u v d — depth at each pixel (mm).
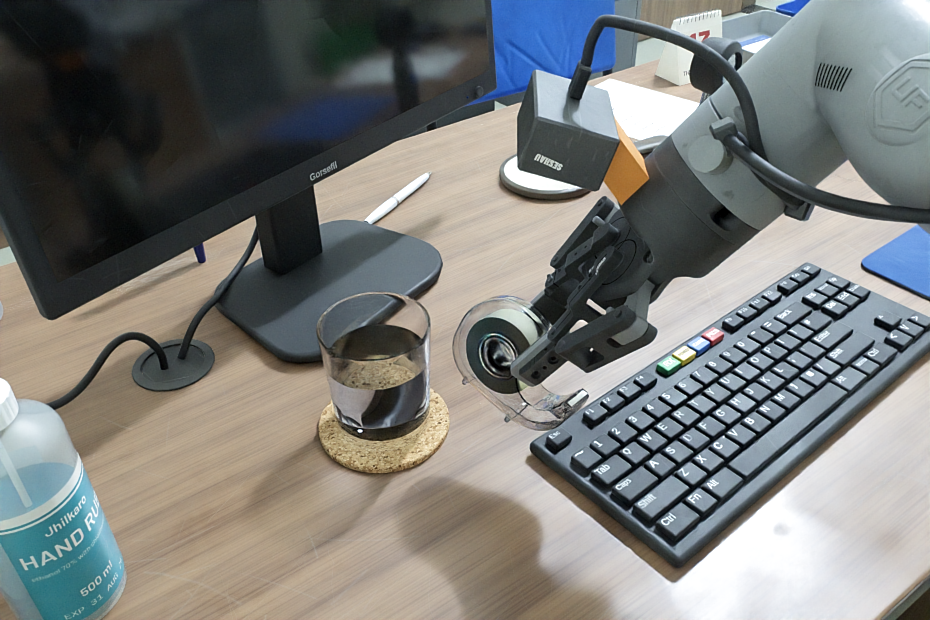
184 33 562
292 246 770
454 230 861
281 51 630
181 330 732
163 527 556
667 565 523
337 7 661
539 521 553
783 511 555
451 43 782
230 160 622
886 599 500
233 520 559
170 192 589
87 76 519
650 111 1095
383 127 743
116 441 622
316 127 680
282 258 765
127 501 575
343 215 891
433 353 699
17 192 506
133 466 601
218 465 600
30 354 709
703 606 499
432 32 757
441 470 592
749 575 516
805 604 498
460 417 635
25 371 691
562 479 582
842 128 370
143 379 676
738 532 542
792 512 555
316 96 670
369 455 597
